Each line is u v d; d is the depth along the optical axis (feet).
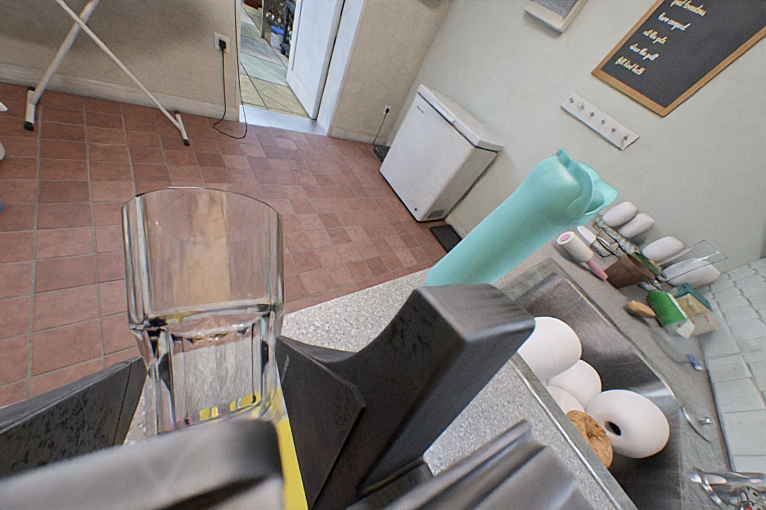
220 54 5.258
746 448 1.600
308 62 7.903
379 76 7.439
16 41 3.925
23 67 4.130
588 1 4.774
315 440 0.237
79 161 3.920
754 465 1.492
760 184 3.761
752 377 2.052
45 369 2.475
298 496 0.604
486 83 6.475
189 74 5.264
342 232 5.666
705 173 4.125
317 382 0.226
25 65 4.145
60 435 0.175
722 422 1.851
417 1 6.337
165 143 4.926
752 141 3.743
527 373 1.246
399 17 6.424
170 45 4.792
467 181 6.703
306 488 0.270
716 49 3.793
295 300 4.134
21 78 4.203
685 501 1.197
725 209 4.043
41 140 3.853
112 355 2.751
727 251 4.107
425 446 0.184
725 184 3.997
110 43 4.408
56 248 3.108
